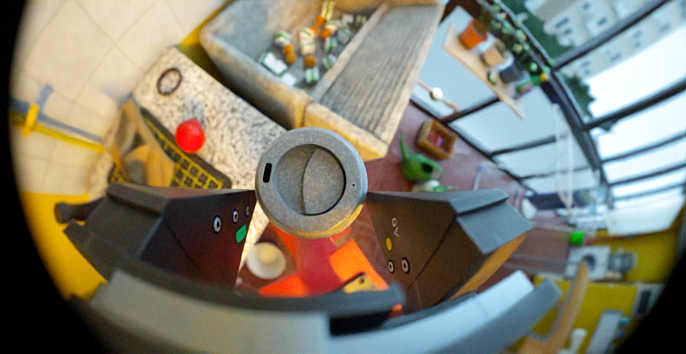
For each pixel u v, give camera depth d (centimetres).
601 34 45.7
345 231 112.2
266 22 68.0
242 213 8.6
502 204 5.1
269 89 45.2
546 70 66.4
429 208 6.0
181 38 37.2
